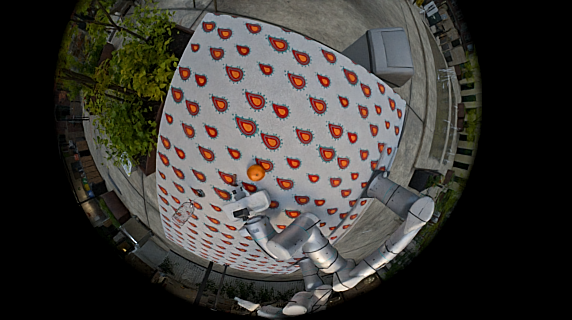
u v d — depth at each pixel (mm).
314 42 475
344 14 1256
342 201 434
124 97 619
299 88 464
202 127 456
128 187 1089
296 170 447
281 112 459
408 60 372
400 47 407
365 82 466
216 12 1246
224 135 455
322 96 462
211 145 452
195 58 471
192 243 403
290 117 458
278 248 189
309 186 442
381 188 338
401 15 1306
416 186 830
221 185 442
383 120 456
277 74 467
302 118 458
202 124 457
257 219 319
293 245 198
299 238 224
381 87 465
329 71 468
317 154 450
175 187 438
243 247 412
